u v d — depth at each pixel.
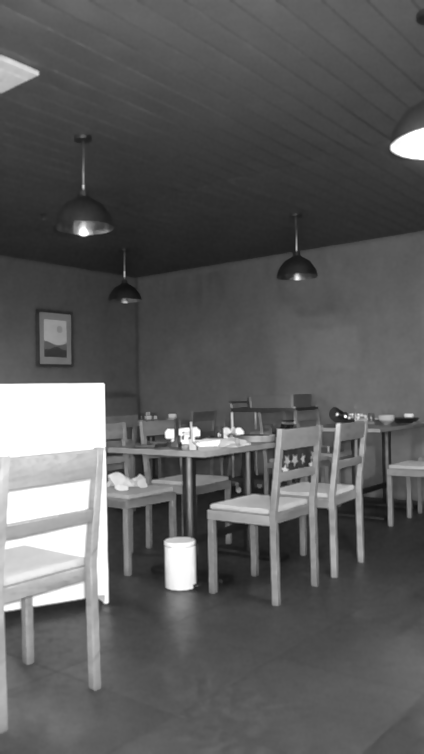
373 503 6.088
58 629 3.039
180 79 3.167
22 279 7.225
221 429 4.160
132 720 2.167
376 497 6.583
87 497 3.366
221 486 4.651
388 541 4.671
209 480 4.562
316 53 2.941
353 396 6.748
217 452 3.564
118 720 2.168
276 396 6.742
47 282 7.486
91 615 2.403
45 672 2.560
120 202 5.207
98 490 2.408
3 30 2.689
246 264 7.560
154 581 3.805
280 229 6.190
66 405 3.333
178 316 8.155
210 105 3.467
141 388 8.510
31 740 2.043
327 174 4.628
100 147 4.026
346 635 2.892
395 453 6.472
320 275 6.992
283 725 2.113
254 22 2.680
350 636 2.878
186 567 3.613
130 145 4.005
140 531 5.208
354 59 3.000
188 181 4.721
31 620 2.652
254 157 4.261
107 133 3.811
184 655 2.711
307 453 4.292
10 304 7.095
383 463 6.065
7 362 7.040
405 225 6.116
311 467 3.595
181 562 3.607
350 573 3.879
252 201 5.255
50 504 3.274
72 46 2.833
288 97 3.388
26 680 2.488
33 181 4.634
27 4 2.511
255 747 1.983
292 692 2.350
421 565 4.009
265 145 4.053
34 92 3.262
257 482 6.818
